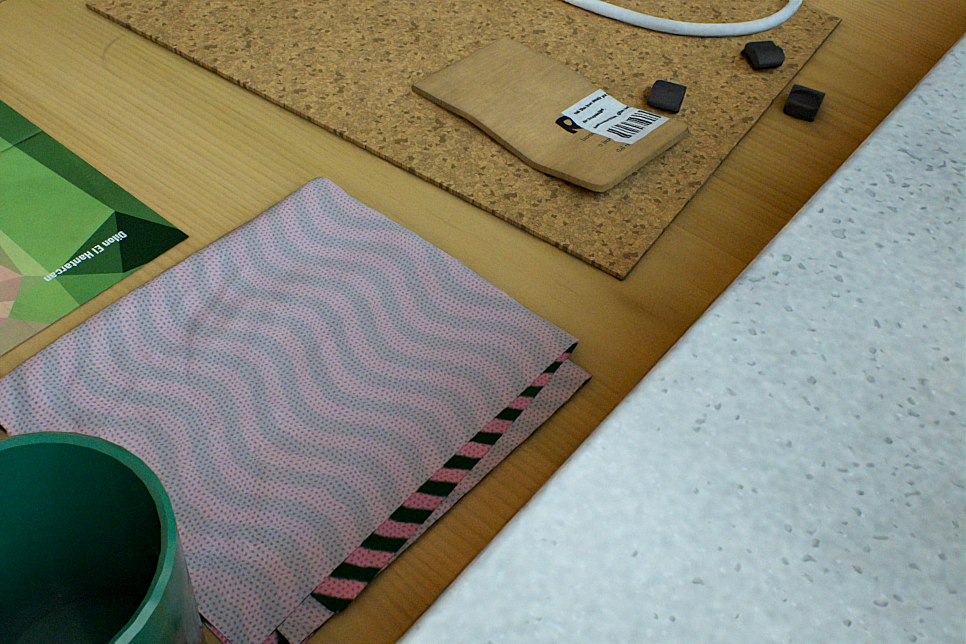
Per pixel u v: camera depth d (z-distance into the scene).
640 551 0.226
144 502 0.282
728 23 0.613
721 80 0.583
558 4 0.630
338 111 0.540
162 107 0.539
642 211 0.499
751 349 0.270
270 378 0.412
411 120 0.539
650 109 0.559
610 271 0.471
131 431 0.390
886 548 0.230
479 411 0.407
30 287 0.443
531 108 0.541
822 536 0.231
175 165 0.507
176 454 0.384
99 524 0.309
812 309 0.282
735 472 0.242
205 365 0.415
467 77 0.560
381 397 0.409
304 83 0.556
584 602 0.217
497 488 0.388
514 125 0.530
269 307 0.439
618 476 0.239
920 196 0.319
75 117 0.528
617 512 0.232
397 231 0.468
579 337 0.444
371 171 0.513
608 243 0.482
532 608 0.215
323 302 0.443
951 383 0.266
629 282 0.470
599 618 0.214
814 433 0.252
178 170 0.504
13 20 0.587
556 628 0.212
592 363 0.434
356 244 0.468
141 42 0.579
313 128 0.534
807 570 0.225
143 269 0.456
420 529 0.371
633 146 0.514
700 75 0.586
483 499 0.384
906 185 0.323
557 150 0.520
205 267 0.449
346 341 0.428
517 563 0.222
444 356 0.426
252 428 0.394
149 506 0.280
